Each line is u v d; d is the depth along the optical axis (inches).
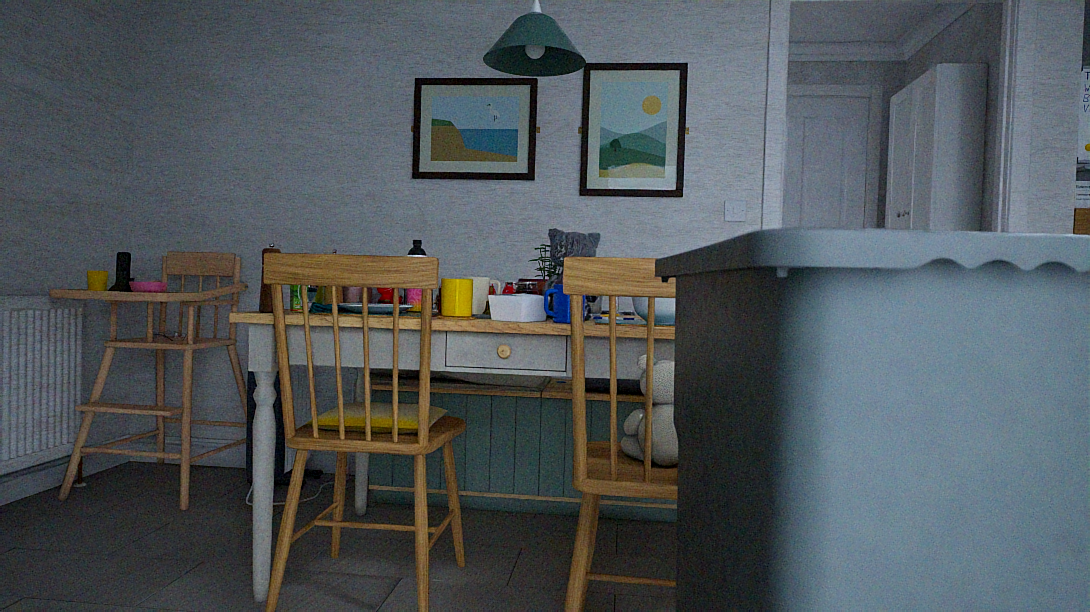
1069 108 111.10
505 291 86.05
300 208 125.13
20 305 99.24
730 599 21.24
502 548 92.26
